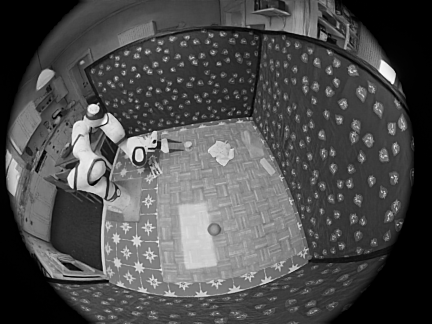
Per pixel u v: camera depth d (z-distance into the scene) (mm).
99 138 1075
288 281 302
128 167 843
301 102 455
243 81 810
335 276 133
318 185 429
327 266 232
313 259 363
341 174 296
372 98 107
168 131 1043
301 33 431
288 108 565
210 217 623
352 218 215
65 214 1145
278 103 642
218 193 702
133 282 375
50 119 1412
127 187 730
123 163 869
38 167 869
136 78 651
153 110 889
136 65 578
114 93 678
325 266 243
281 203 631
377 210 107
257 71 729
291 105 534
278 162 778
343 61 155
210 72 731
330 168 354
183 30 457
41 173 951
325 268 229
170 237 562
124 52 476
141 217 626
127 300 211
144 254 495
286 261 431
